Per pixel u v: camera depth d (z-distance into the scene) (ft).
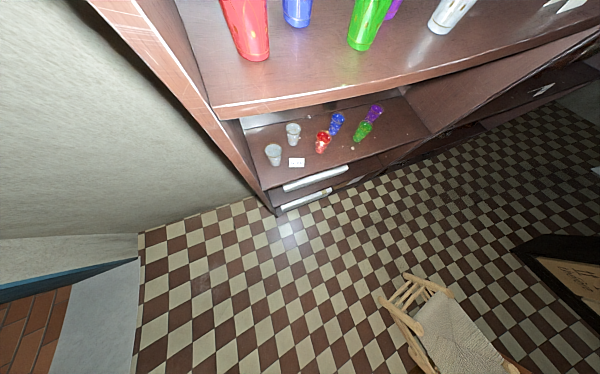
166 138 1.452
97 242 2.674
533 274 4.269
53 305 2.836
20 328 2.753
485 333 3.613
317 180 2.613
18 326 2.758
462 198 4.822
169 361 2.732
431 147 3.427
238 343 2.878
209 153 1.825
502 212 4.834
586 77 2.822
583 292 3.870
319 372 2.923
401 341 3.280
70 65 0.938
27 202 1.695
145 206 2.412
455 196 4.813
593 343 3.930
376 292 3.499
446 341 2.626
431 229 4.284
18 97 1.019
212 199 3.090
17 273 2.099
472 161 5.444
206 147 1.720
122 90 1.063
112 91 1.058
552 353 3.722
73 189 1.692
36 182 1.518
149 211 2.598
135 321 2.827
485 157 5.587
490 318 3.733
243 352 2.852
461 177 5.122
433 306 2.732
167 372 2.699
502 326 3.722
